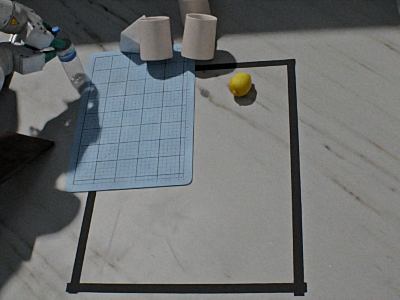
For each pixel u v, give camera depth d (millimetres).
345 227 1116
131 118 1370
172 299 1083
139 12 1611
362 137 1238
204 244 1143
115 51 1523
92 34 1586
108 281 1126
